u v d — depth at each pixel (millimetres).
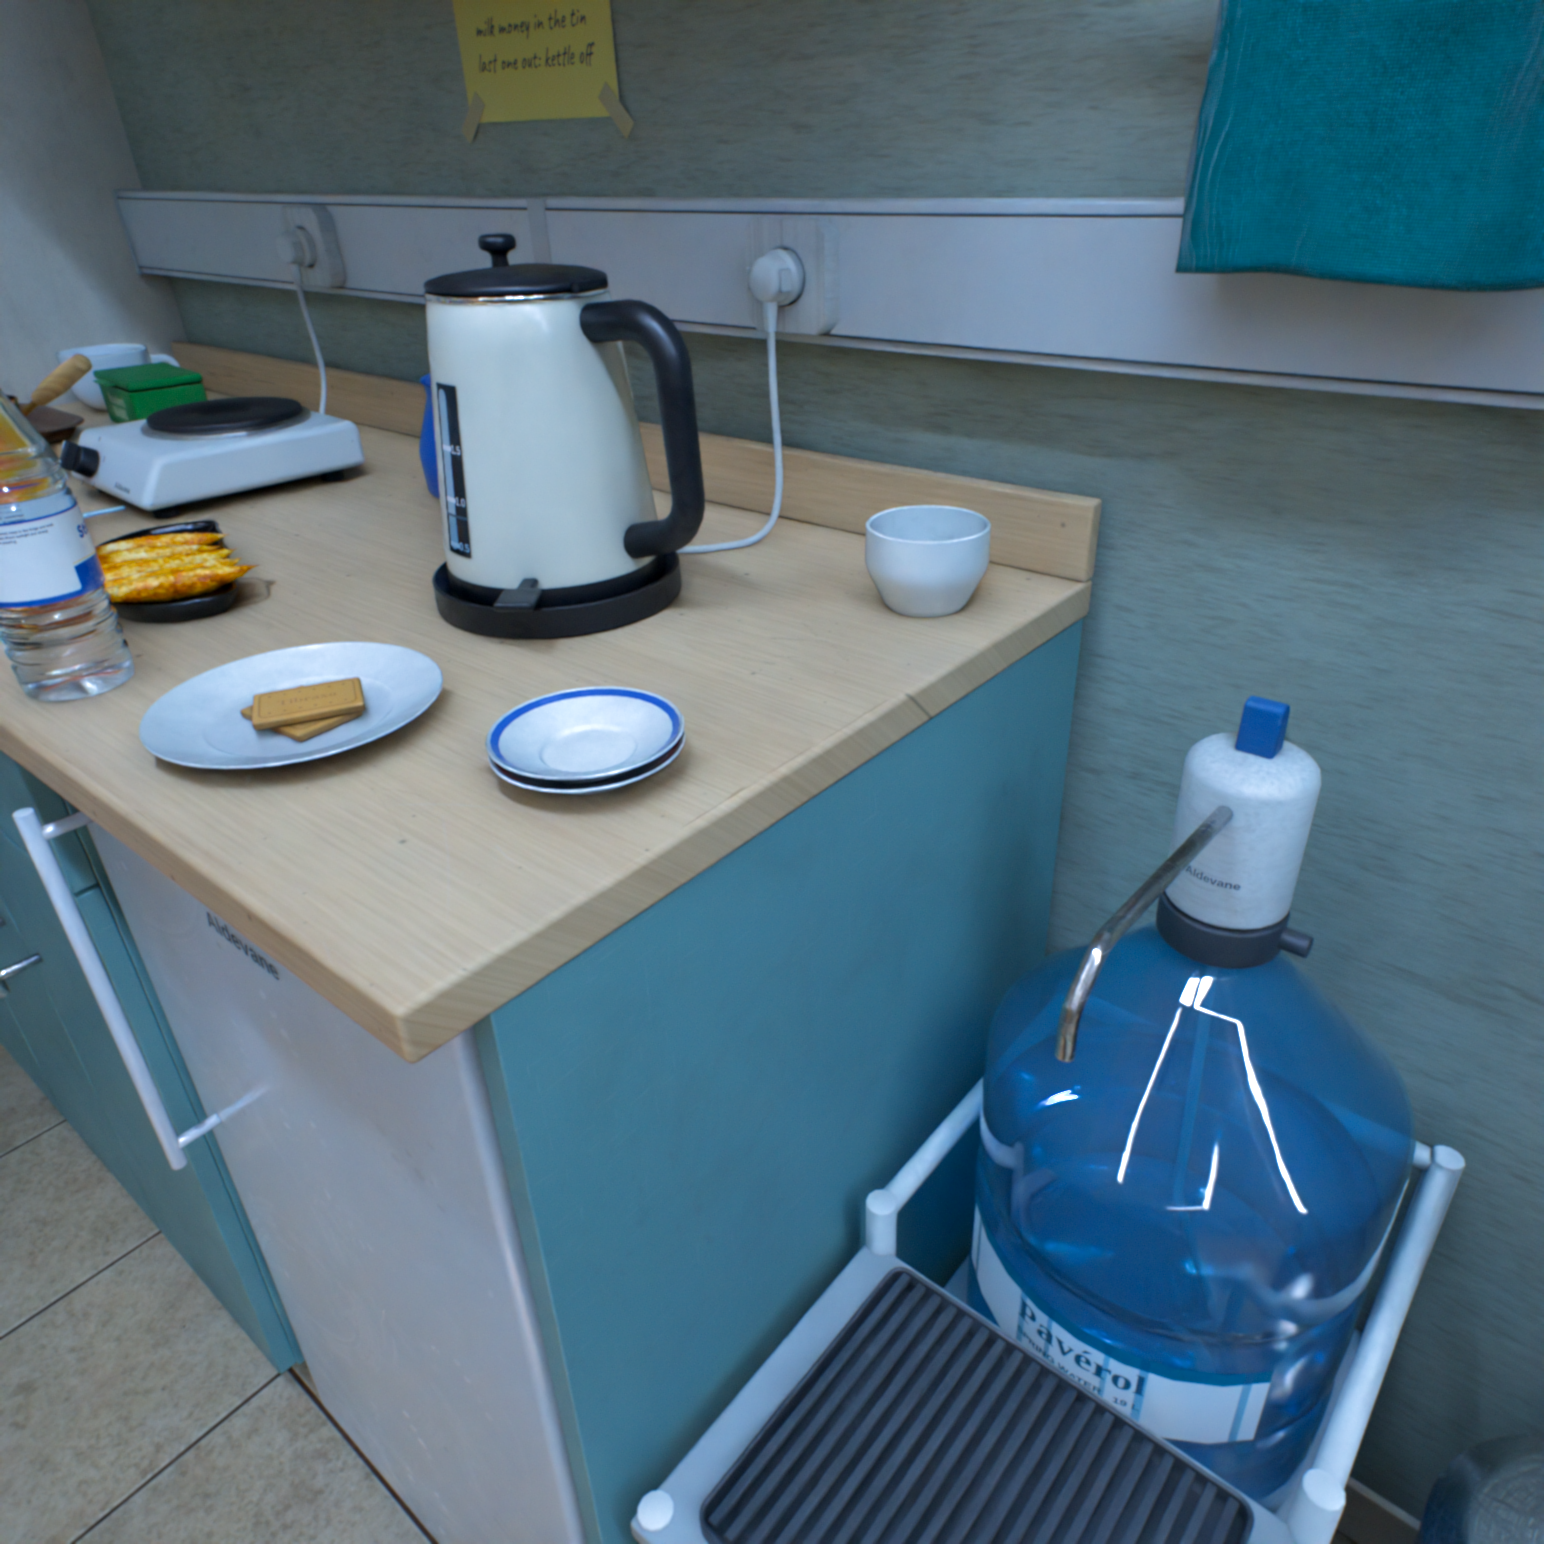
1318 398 688
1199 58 657
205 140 1379
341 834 539
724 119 883
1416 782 744
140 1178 1229
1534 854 715
